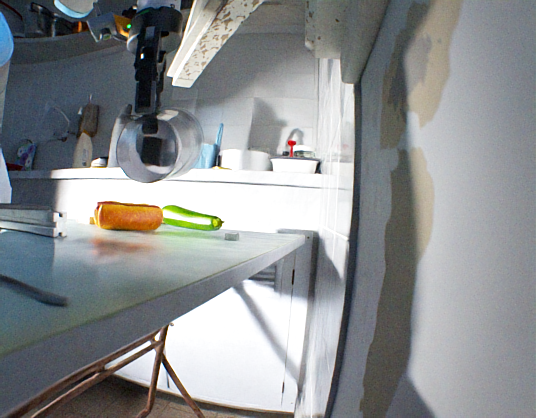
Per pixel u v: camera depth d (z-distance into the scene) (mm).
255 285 884
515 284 51
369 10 155
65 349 81
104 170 914
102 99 1604
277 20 1407
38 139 1664
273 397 871
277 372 871
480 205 71
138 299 136
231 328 886
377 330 171
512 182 55
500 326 54
